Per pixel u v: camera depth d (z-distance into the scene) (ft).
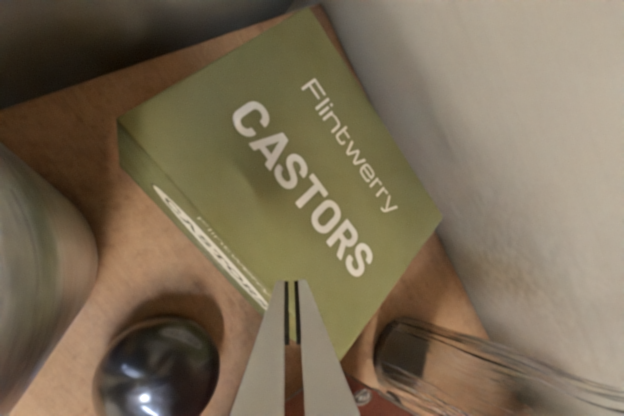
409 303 1.215
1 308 0.244
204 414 0.836
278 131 0.635
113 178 0.776
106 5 0.703
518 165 0.942
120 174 0.784
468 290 1.379
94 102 0.769
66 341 0.710
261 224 0.603
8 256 0.252
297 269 0.633
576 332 1.107
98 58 0.869
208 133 0.568
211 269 0.872
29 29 0.648
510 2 0.753
